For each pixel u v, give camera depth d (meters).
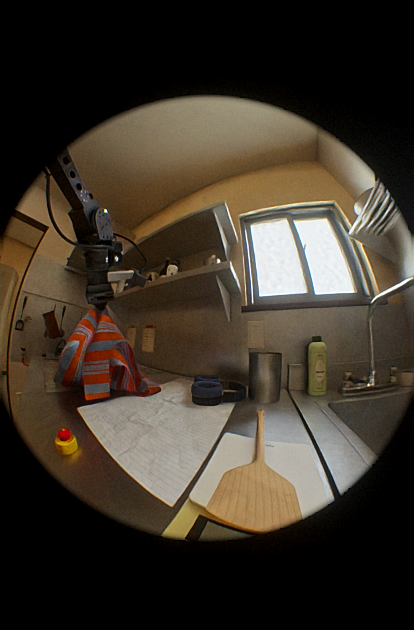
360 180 0.244
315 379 0.320
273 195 0.597
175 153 0.611
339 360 0.346
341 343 0.354
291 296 0.516
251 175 0.714
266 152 0.553
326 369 0.316
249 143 0.511
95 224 0.186
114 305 0.845
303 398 0.306
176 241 0.645
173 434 0.183
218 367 0.553
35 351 0.671
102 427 0.156
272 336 0.481
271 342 0.478
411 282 0.098
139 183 0.832
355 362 0.301
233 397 0.329
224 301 0.502
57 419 0.124
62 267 0.920
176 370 0.645
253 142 0.498
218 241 0.640
